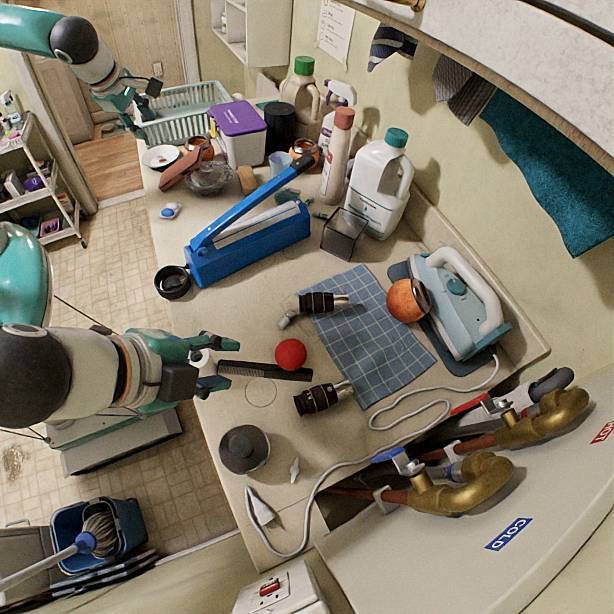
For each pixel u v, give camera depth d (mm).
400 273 720
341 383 532
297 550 411
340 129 664
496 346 649
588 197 303
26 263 585
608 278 410
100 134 2450
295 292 662
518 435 288
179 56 2440
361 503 603
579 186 310
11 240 605
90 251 1751
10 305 524
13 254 589
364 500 619
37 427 1186
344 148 689
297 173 602
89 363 207
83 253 1737
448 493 222
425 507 246
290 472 477
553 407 291
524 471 245
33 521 975
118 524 860
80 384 204
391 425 531
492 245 612
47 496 1043
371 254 746
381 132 808
